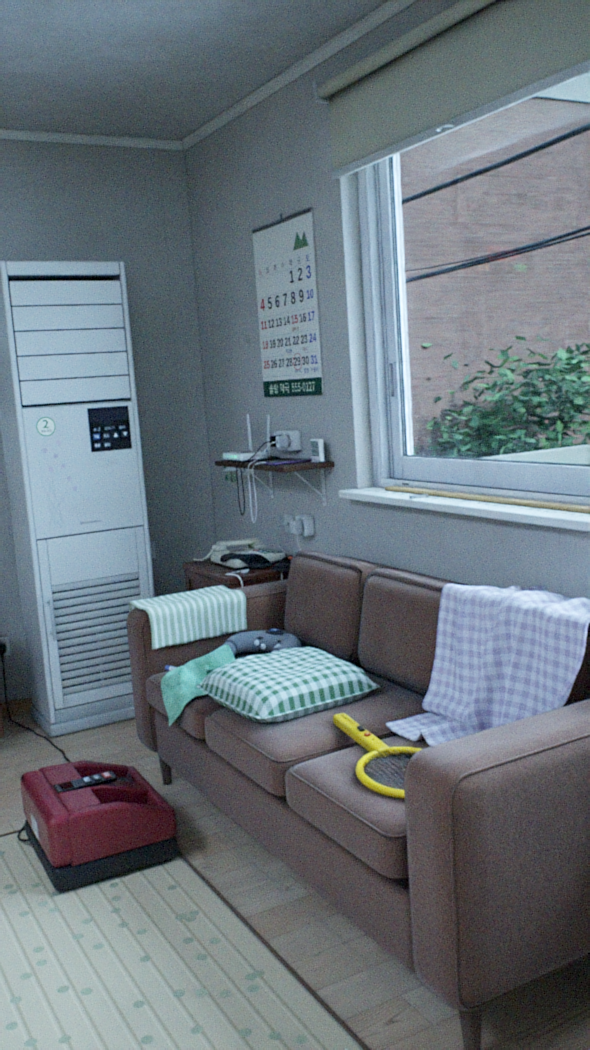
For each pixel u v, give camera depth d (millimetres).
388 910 1842
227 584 3277
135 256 3935
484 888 1644
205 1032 1872
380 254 3046
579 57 2093
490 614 2171
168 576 4149
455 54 2440
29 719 3816
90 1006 1976
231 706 2401
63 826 2402
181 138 3930
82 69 3026
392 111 2700
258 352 3651
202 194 3902
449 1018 1878
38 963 2140
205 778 2620
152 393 4030
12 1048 1864
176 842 2555
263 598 3107
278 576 3351
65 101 3339
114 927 2264
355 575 2767
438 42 2493
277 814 2234
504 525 2540
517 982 1715
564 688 1928
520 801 1664
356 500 3173
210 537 4228
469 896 1632
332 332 3167
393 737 2217
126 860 2489
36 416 3445
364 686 2453
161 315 4015
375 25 2734
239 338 3778
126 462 3628
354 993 1974
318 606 2880
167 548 4133
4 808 2992
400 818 1814
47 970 2111
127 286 3931
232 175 3647
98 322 3523
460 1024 1859
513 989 1724
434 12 2516
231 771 2451
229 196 3692
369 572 2763
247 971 2059
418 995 1954
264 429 3692
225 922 2253
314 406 3334
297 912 2291
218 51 2947
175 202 3996
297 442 3437
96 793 2595
